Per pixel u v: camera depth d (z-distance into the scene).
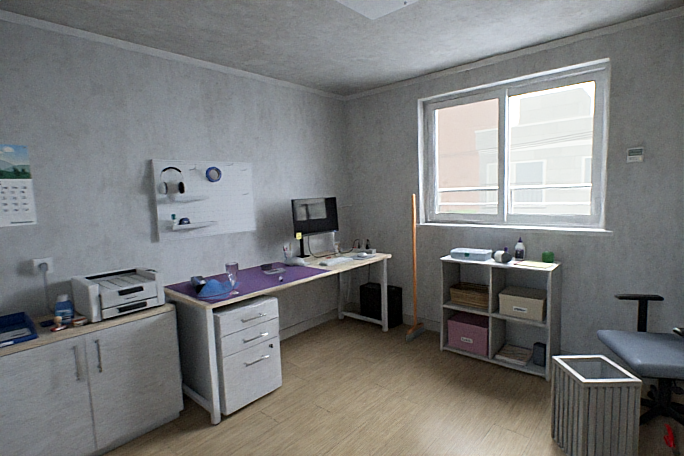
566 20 2.196
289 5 1.894
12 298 1.914
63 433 1.729
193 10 1.908
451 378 2.519
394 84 3.368
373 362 2.794
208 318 2.037
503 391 2.337
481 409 2.158
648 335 2.055
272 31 2.192
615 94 2.321
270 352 2.359
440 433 1.962
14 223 1.906
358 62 2.784
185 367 2.453
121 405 1.912
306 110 3.404
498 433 1.945
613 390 1.616
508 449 1.825
